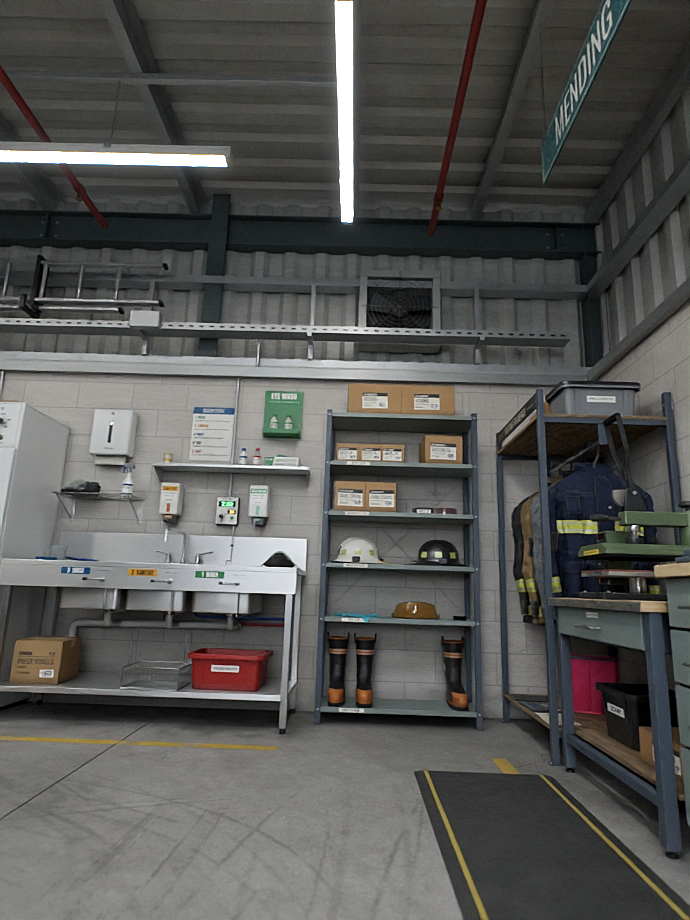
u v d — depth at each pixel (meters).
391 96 3.719
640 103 3.751
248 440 4.202
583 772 2.668
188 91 3.731
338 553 3.793
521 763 2.779
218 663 3.343
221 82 3.392
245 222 4.714
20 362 4.295
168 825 1.933
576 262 4.687
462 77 2.921
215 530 4.058
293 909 1.452
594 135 4.023
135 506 4.100
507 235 4.669
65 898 1.468
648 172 3.854
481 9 2.573
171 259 4.693
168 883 1.558
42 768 2.474
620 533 2.796
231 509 4.028
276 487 4.123
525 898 1.530
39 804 2.077
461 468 3.785
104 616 3.660
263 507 3.966
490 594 3.946
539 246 4.644
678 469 3.096
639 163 3.935
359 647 3.695
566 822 2.054
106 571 3.350
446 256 4.680
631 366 3.666
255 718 3.544
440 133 4.050
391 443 4.189
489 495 4.098
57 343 4.540
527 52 3.188
